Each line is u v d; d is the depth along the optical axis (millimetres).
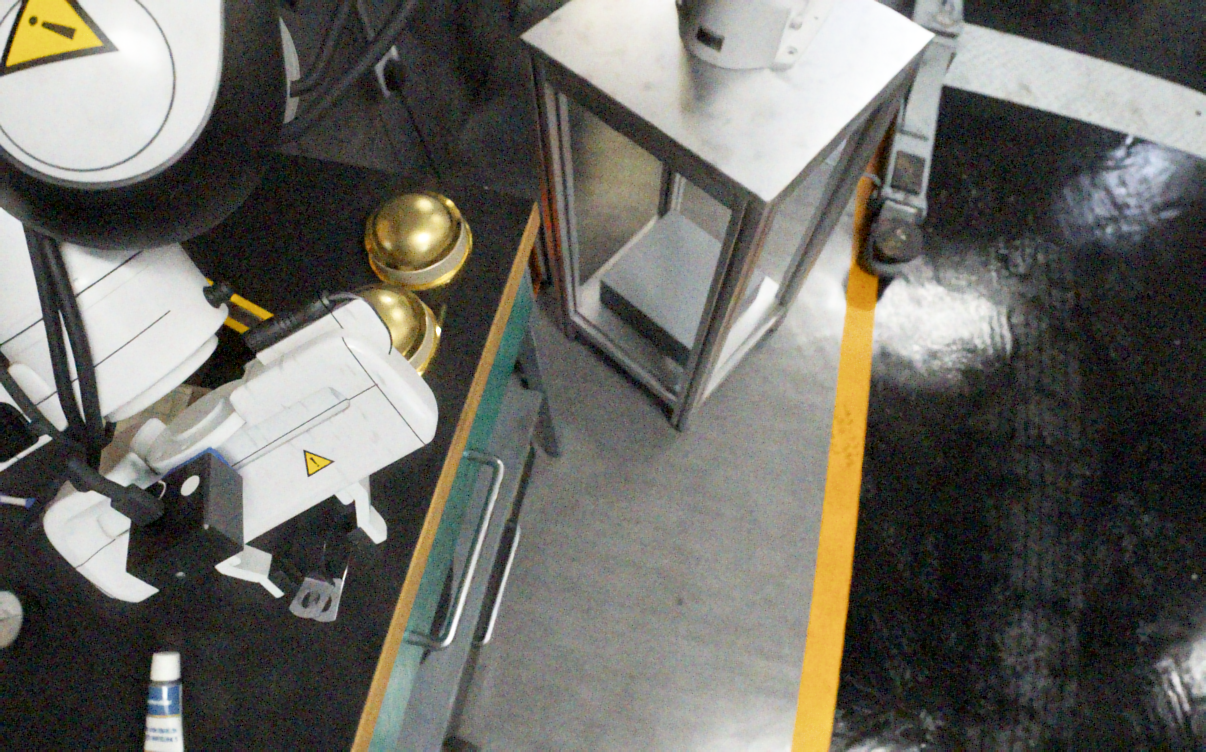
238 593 506
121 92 148
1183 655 1312
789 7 725
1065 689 1292
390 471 548
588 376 1561
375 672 488
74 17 138
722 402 1539
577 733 1263
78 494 279
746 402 1540
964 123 1899
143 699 471
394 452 329
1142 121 1915
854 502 1451
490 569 986
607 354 1584
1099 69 1998
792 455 1491
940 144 1862
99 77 145
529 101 909
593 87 782
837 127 759
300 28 1034
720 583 1380
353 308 305
